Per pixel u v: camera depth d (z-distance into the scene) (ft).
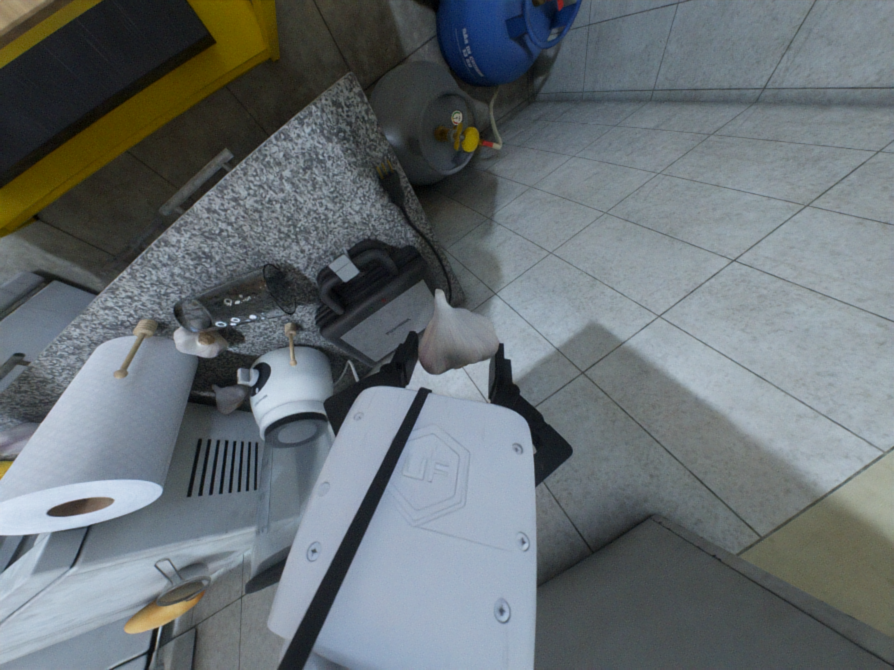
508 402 0.449
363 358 1.547
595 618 0.668
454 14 2.091
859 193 1.242
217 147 2.446
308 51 2.273
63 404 0.789
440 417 0.372
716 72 1.936
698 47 1.927
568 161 2.516
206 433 1.394
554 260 1.952
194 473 1.216
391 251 1.429
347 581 0.223
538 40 1.925
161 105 1.829
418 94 2.057
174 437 0.978
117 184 2.269
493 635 0.198
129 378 0.924
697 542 0.689
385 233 1.330
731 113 1.909
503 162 3.068
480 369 1.758
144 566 0.992
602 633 0.605
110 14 1.327
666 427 1.148
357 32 2.331
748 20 1.634
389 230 1.328
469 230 2.634
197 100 1.932
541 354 1.618
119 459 0.749
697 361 1.220
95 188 2.212
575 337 1.573
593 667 0.531
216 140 2.406
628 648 0.522
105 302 0.927
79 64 1.389
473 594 0.216
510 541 0.251
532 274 1.978
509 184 2.759
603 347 1.466
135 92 1.690
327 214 1.119
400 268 1.318
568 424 1.346
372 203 1.182
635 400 1.261
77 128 1.632
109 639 1.459
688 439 1.090
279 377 1.343
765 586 0.458
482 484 0.295
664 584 0.627
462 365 0.586
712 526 0.925
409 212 1.307
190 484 1.172
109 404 0.827
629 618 0.596
